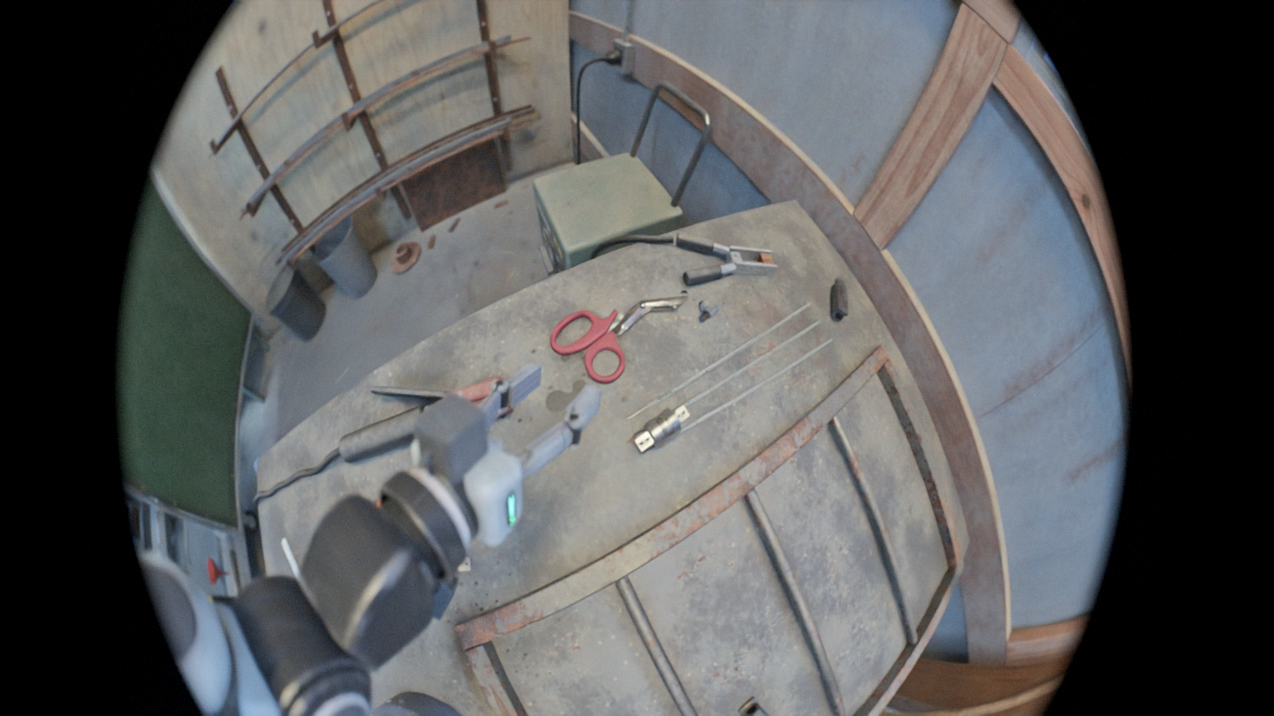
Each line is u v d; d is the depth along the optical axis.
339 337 1.270
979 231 0.228
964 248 0.269
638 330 0.393
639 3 0.667
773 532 0.296
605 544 0.302
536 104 1.375
